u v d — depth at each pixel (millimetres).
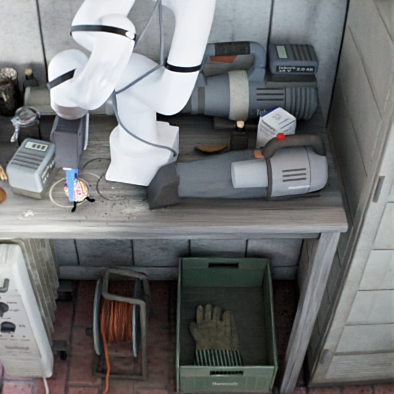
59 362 2014
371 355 1790
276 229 1359
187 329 2097
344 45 1518
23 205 1379
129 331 1879
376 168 1290
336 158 1619
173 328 2113
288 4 1482
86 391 1948
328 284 1701
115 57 1096
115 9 1098
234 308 2155
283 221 1362
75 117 1194
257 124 1545
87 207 1378
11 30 1516
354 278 1521
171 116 1583
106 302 1896
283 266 2203
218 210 1379
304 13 1499
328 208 1389
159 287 2223
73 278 2229
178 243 2107
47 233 1402
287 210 1383
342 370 1848
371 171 1318
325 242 1424
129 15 1500
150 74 1225
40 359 1799
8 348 1754
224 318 2098
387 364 1834
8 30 1515
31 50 1562
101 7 1090
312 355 1887
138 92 1240
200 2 1108
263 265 2124
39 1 1461
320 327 1788
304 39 1554
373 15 1256
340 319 1649
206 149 1500
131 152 1380
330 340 1724
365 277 1514
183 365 1837
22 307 1606
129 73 1246
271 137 1404
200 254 2150
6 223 1344
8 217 1355
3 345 1742
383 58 1205
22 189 1385
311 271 1503
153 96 1215
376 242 1420
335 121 1624
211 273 2155
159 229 1354
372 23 1267
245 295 2191
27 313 1630
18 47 1554
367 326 1674
